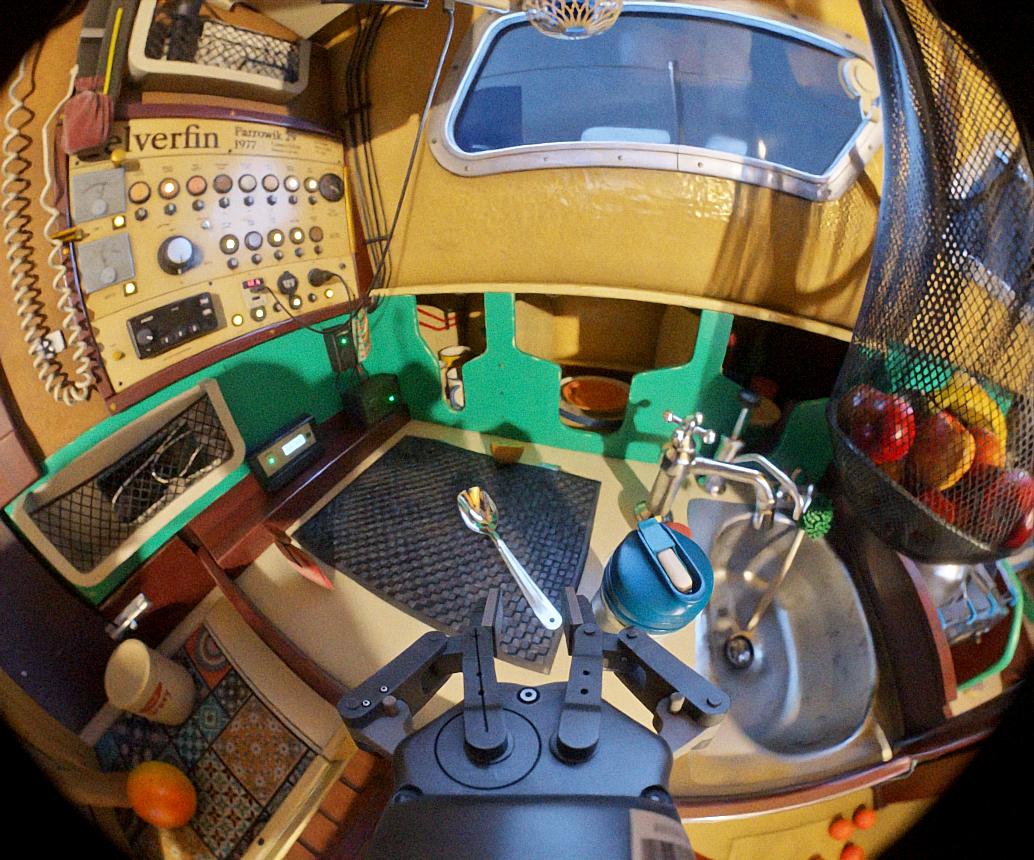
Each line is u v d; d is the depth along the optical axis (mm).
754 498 362
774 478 381
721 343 336
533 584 286
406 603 268
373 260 495
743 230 267
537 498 412
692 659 187
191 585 223
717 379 360
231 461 282
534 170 323
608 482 437
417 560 321
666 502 331
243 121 185
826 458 321
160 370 200
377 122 319
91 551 92
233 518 301
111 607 101
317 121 296
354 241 445
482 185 357
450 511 394
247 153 216
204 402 244
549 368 455
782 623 264
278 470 367
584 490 421
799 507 239
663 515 344
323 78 257
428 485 442
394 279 507
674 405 404
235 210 239
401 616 256
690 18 115
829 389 345
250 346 311
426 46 221
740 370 597
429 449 523
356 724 52
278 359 374
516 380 488
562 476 448
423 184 377
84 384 104
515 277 433
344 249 436
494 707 60
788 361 496
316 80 248
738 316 660
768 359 593
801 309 285
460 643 104
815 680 145
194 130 135
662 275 352
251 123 198
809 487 265
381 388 543
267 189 266
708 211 274
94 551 104
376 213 426
